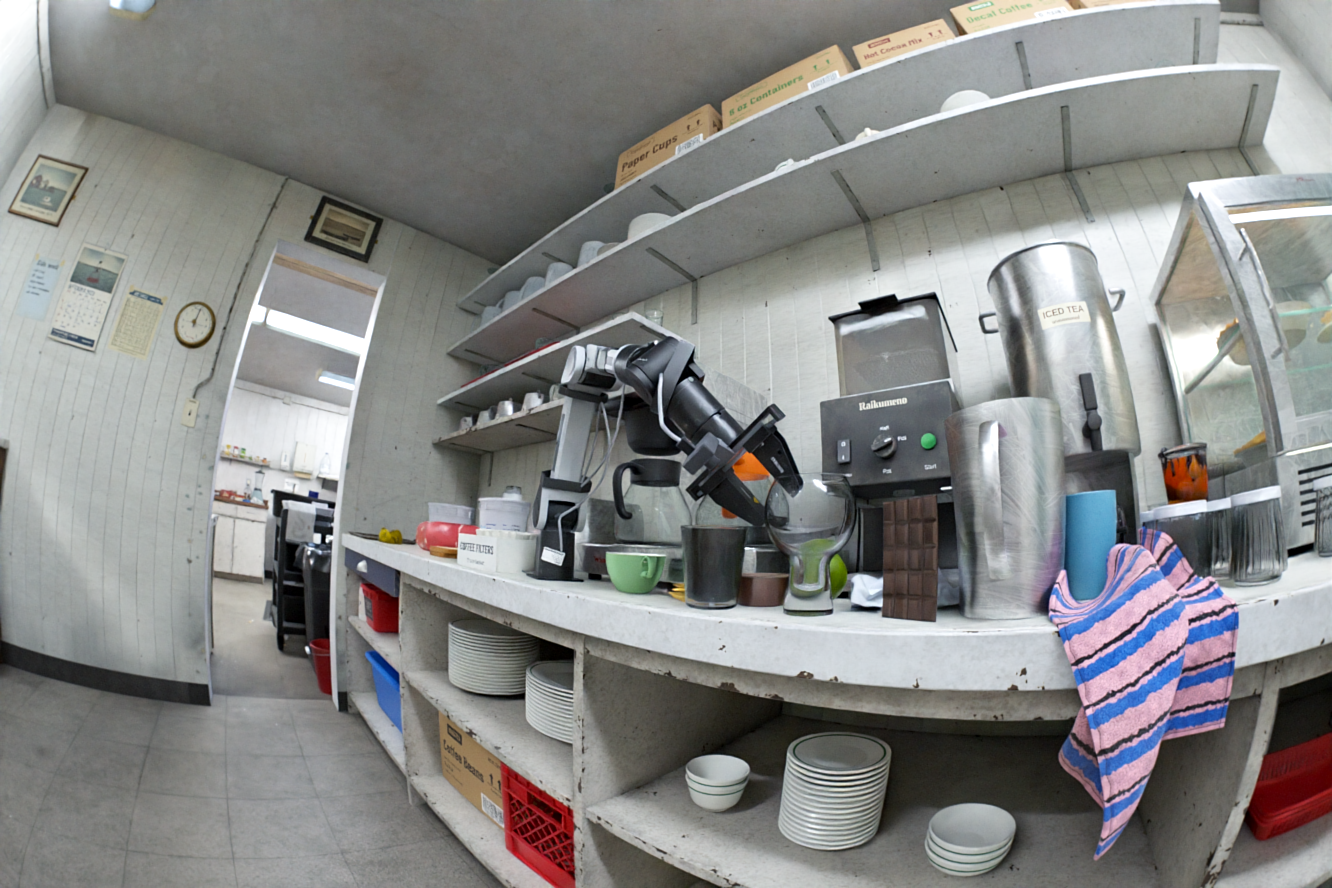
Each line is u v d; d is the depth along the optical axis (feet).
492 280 6.775
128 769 1.523
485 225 7.086
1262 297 0.753
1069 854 0.887
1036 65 2.301
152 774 1.719
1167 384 1.950
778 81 3.734
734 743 2.862
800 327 4.156
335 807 2.809
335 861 2.063
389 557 3.918
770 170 4.417
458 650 3.484
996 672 0.928
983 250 3.071
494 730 2.774
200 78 2.726
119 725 1.967
